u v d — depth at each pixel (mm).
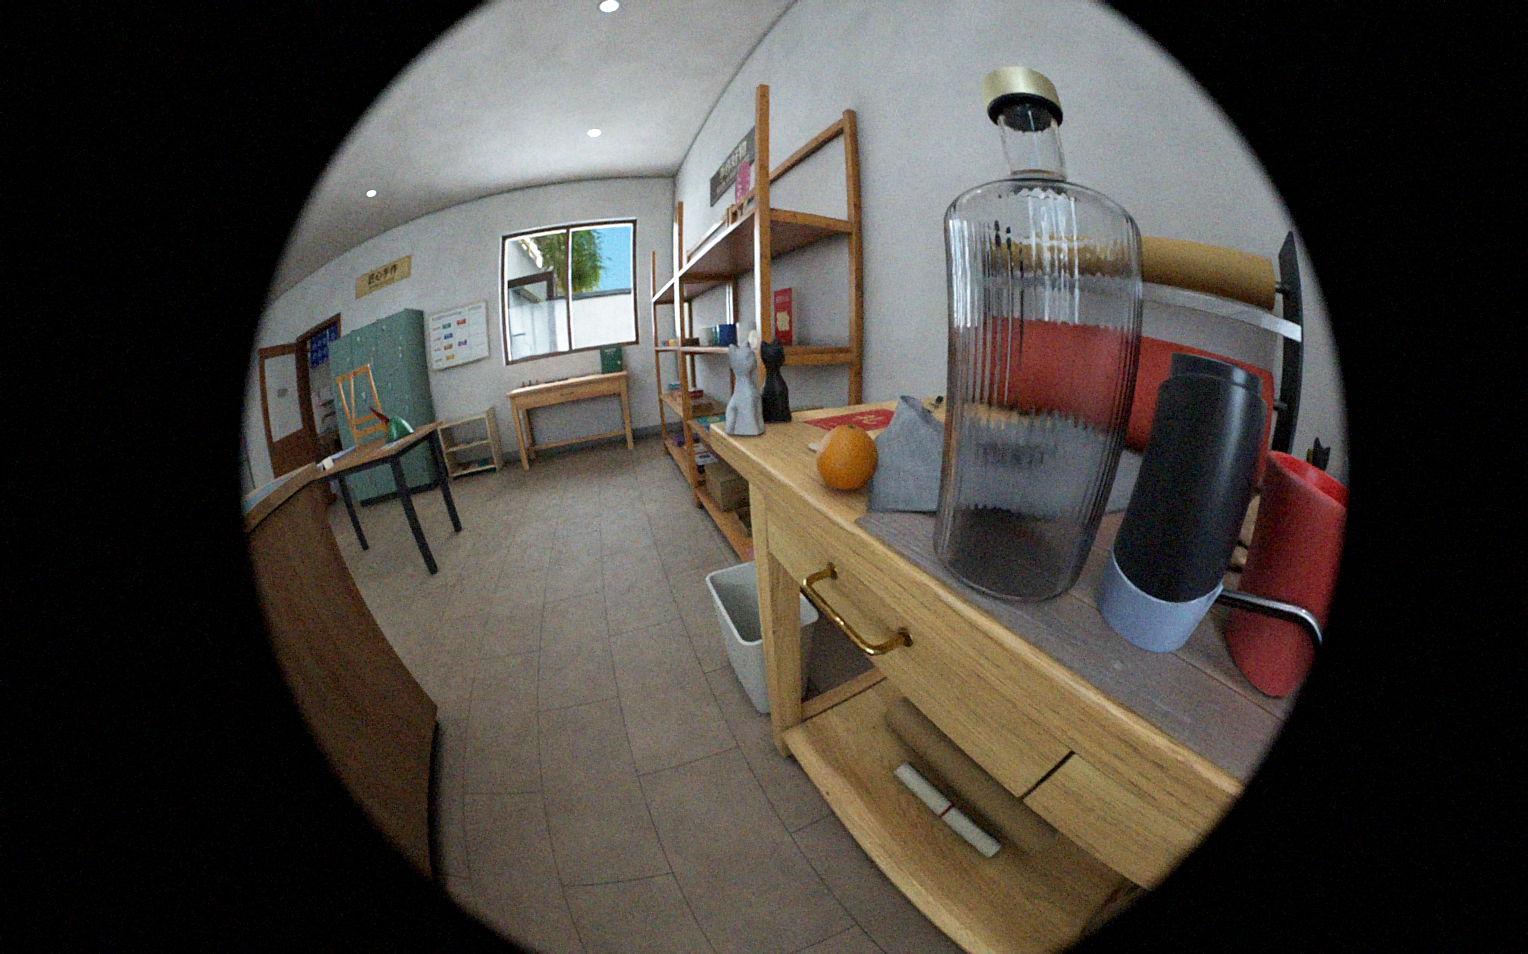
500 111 992
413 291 1943
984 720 194
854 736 681
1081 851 246
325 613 243
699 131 2115
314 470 291
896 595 199
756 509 523
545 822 442
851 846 506
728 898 368
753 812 603
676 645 1154
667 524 1988
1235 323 218
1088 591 144
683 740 797
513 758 590
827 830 554
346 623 313
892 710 682
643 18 692
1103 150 305
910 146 689
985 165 542
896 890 373
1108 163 312
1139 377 327
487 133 1145
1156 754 55
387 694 365
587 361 3237
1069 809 114
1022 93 82
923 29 437
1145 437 332
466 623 1045
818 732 698
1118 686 86
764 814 599
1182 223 243
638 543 1789
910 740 614
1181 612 82
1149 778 53
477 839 284
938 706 238
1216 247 168
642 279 3242
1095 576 154
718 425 494
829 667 1075
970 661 151
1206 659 73
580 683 930
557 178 2308
